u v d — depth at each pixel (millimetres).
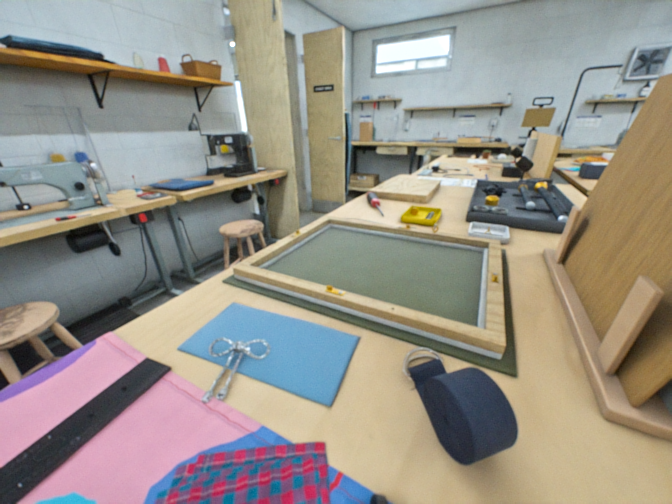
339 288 427
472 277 450
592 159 1835
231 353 302
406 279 448
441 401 210
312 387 267
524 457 210
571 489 192
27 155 1461
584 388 264
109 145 1767
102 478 202
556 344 317
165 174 2114
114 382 272
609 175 415
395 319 336
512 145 3739
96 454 217
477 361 291
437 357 296
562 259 472
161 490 195
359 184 4579
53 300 1670
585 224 434
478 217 691
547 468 204
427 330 320
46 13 1423
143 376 278
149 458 214
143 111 1900
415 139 4343
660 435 220
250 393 265
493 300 354
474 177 1524
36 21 1399
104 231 1580
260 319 361
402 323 333
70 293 1737
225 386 267
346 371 287
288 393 265
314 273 471
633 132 391
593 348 292
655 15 2811
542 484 195
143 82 1867
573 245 449
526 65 3407
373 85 4312
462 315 361
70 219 1271
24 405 257
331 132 3342
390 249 557
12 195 1441
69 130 1587
